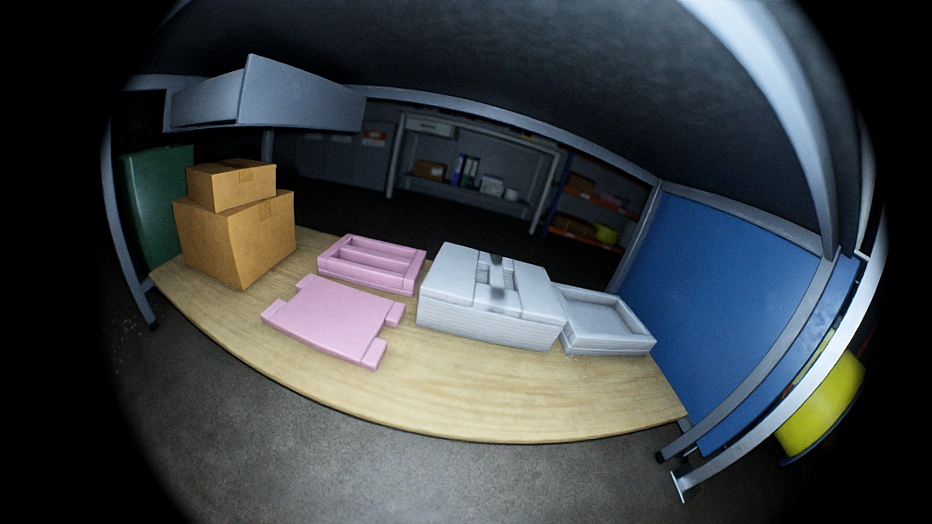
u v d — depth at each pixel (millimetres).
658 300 717
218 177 249
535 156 2381
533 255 1668
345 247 600
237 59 192
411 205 1989
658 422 356
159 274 200
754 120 114
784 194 172
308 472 228
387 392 326
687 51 104
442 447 393
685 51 106
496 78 387
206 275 318
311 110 373
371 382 332
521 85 391
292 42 208
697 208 592
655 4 74
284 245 517
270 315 327
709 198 486
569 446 445
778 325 243
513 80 375
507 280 714
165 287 198
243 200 339
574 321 564
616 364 534
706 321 484
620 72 207
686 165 414
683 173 488
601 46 170
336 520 170
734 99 114
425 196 2450
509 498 307
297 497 171
